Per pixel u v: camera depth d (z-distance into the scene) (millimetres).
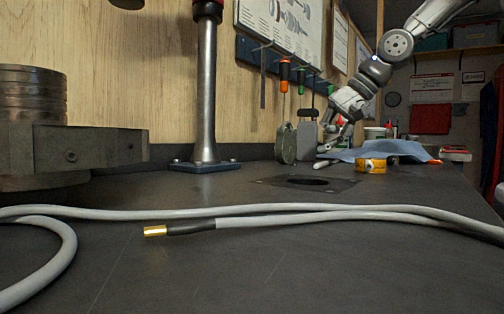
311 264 130
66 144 166
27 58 313
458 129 3764
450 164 738
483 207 245
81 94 371
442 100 3858
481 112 3319
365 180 407
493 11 3219
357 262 132
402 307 95
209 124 484
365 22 3843
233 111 658
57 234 155
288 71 732
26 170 146
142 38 443
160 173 430
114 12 399
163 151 473
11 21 295
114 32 403
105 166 185
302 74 821
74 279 107
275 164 625
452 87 3773
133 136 222
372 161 487
